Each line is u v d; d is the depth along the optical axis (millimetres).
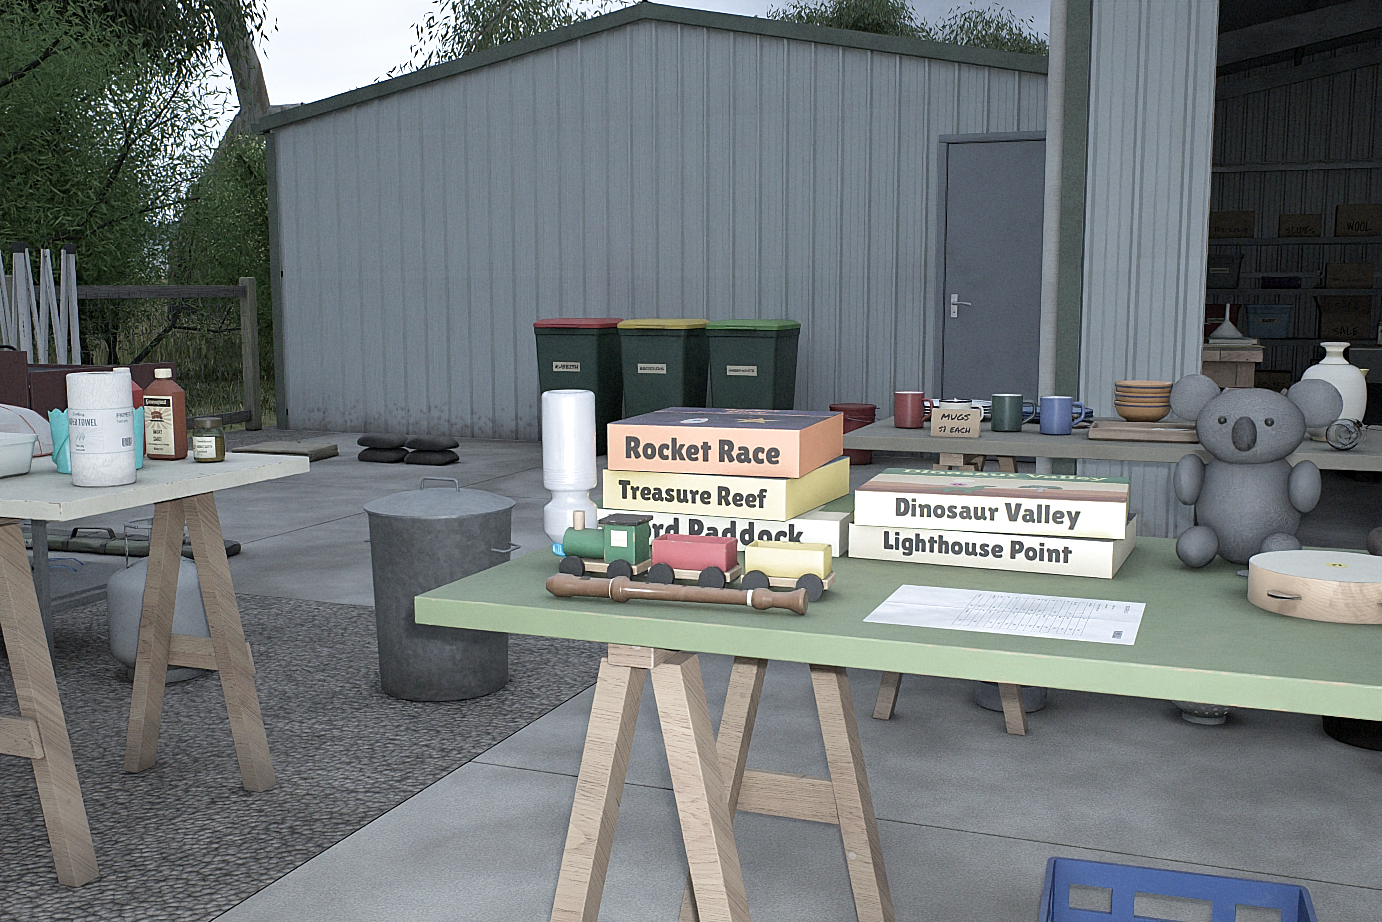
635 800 3109
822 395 9465
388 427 10776
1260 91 13669
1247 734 3558
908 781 3225
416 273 10516
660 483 2031
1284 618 1605
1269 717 3697
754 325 8762
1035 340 8878
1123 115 5733
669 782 3221
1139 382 3936
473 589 1765
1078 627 1563
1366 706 1340
